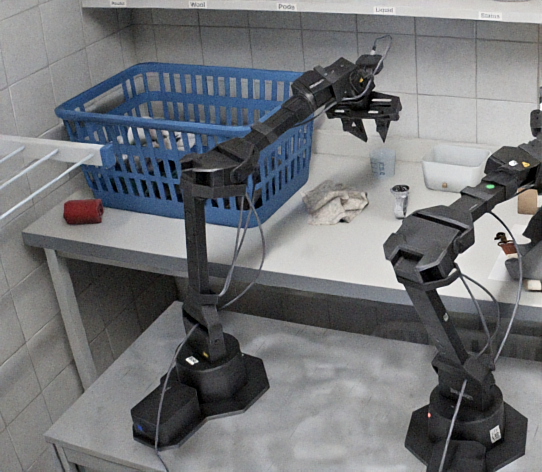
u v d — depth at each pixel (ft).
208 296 4.912
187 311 5.031
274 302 8.540
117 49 7.387
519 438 4.842
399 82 7.258
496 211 6.608
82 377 6.903
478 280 5.724
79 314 6.716
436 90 7.219
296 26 7.237
